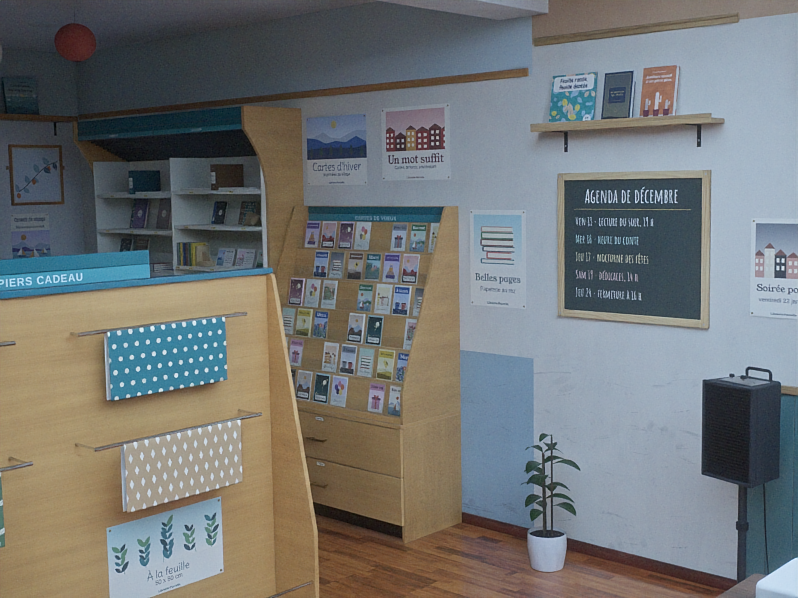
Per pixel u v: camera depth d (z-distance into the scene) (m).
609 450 5.219
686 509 4.964
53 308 3.592
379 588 4.954
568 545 5.419
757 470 4.289
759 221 4.603
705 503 4.896
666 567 5.049
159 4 5.980
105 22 6.597
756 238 4.618
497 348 5.631
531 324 5.469
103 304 3.730
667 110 4.781
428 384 5.627
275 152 6.354
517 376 5.558
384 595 4.868
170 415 3.962
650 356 5.022
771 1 4.488
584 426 5.305
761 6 4.518
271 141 6.326
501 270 5.561
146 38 7.337
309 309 6.223
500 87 5.470
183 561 4.040
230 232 7.020
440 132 5.757
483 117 5.560
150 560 3.931
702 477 4.895
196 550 4.082
